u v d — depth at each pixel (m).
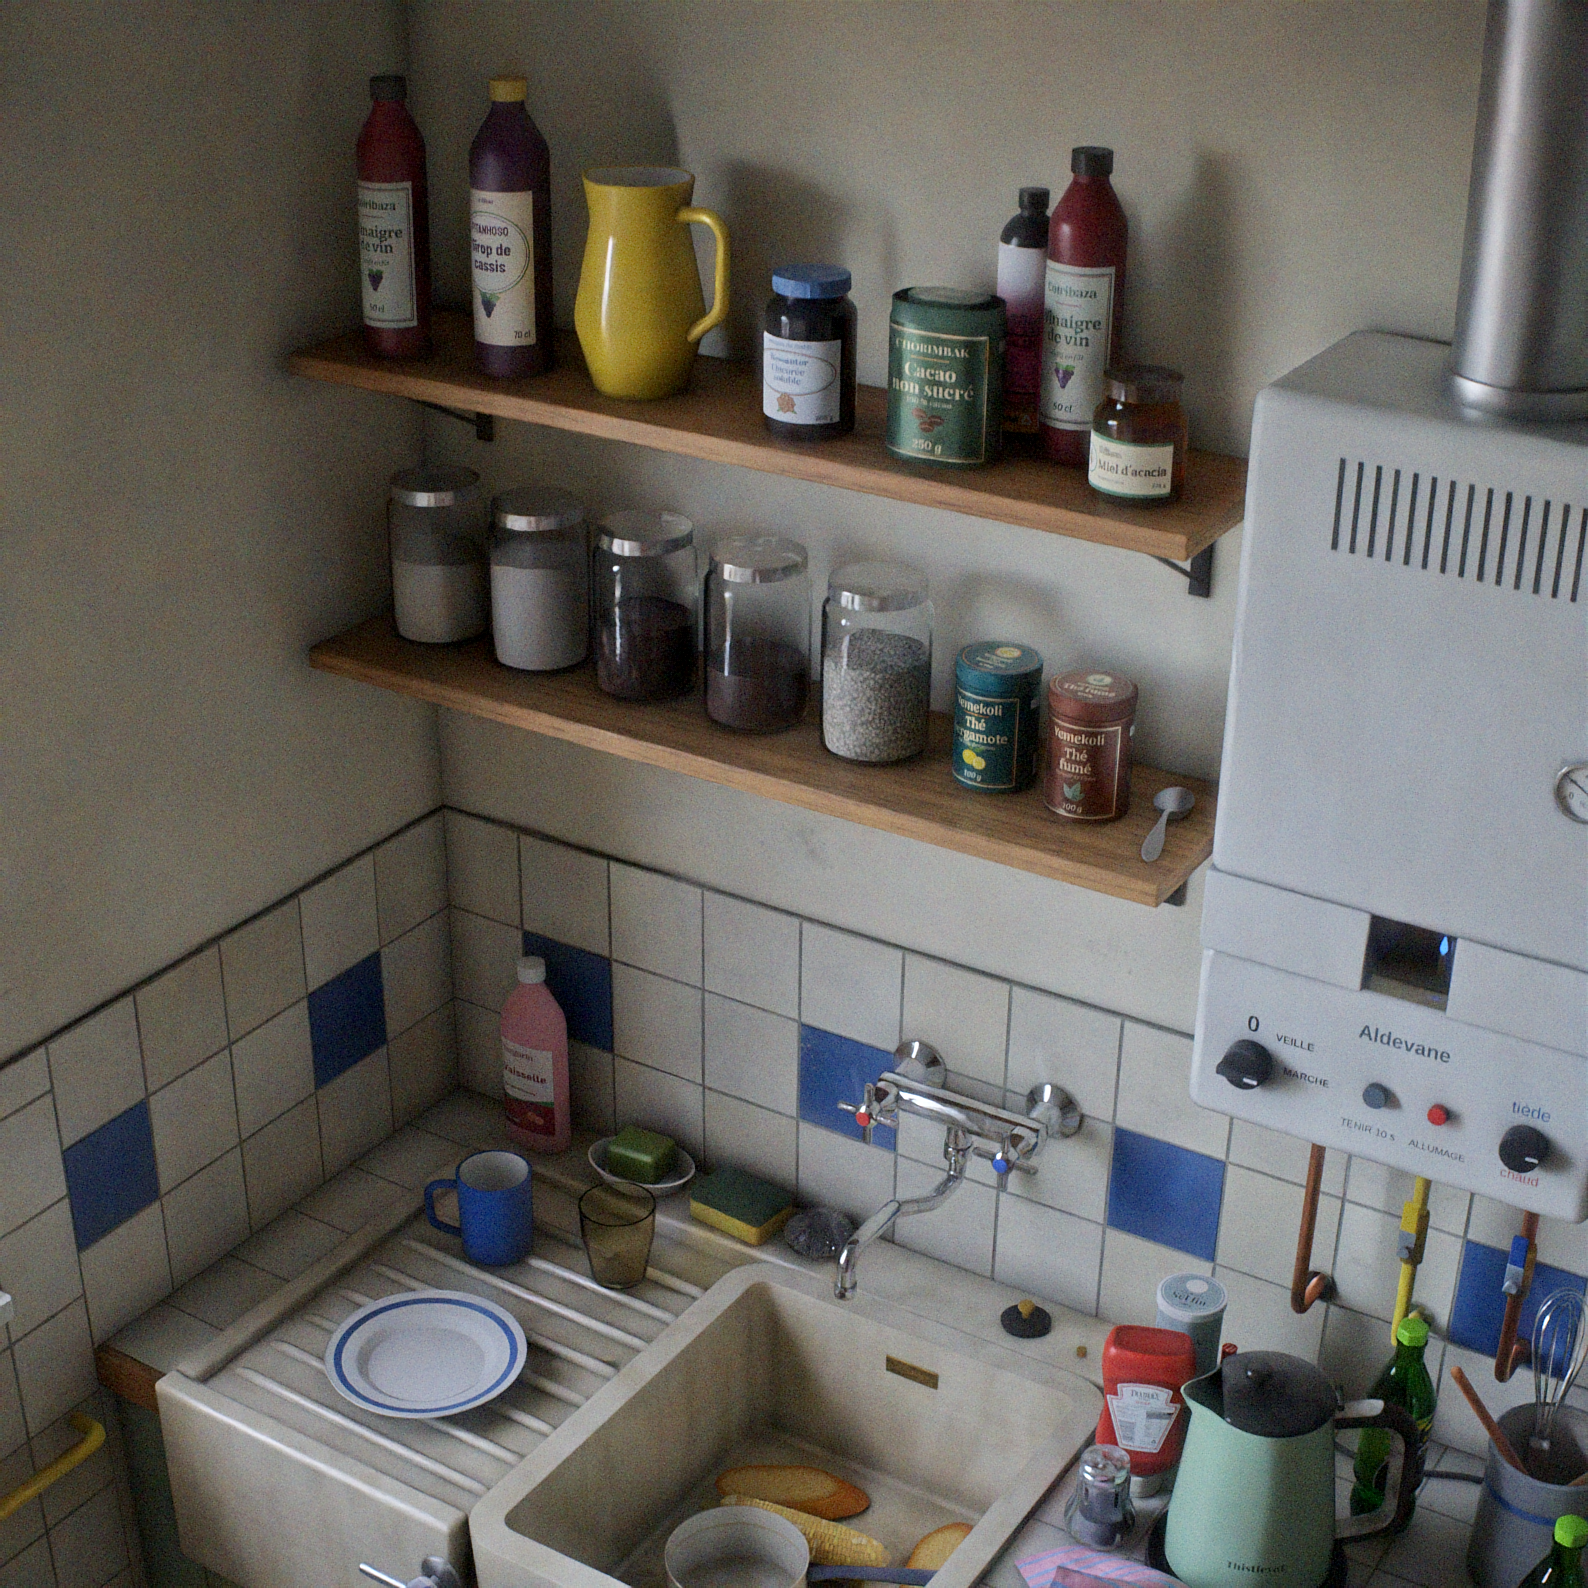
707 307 2.306
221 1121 2.525
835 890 2.487
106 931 2.322
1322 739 1.882
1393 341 1.929
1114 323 1.996
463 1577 2.244
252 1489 2.353
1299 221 1.970
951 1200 2.549
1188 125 1.989
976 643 2.188
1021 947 2.391
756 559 2.230
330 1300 2.527
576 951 2.702
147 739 2.307
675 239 2.134
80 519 2.163
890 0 2.086
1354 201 1.939
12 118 1.978
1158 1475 2.269
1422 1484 2.288
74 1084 2.321
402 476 2.427
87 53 2.029
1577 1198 1.911
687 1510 2.512
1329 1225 2.311
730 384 2.237
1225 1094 2.052
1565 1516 1.913
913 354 2.000
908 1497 2.534
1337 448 1.787
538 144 2.166
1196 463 2.056
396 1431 2.356
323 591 2.475
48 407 2.097
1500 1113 1.919
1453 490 1.750
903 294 2.029
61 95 2.017
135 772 2.304
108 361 2.144
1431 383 1.826
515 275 2.199
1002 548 2.235
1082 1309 2.511
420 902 2.732
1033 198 2.015
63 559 2.158
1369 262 1.952
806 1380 2.572
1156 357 2.083
